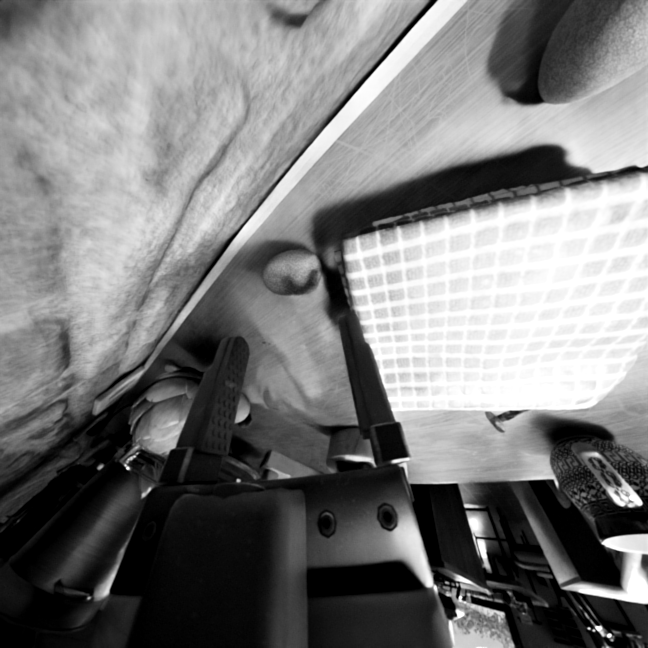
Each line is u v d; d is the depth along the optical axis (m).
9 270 0.053
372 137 0.114
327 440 0.359
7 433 0.150
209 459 0.067
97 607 0.372
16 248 0.051
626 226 0.061
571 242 0.068
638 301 0.071
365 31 0.070
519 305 0.085
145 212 0.074
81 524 0.398
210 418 0.070
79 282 0.083
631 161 0.089
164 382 0.203
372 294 0.110
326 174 0.131
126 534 0.435
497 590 2.155
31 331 0.079
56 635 2.132
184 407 0.193
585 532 0.873
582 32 0.058
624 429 0.186
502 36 0.080
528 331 0.092
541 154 0.098
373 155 0.119
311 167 0.131
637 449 0.197
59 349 0.107
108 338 0.151
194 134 0.063
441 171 0.115
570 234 0.067
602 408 0.178
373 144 0.116
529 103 0.089
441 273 0.092
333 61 0.076
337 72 0.082
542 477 0.272
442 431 0.262
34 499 1.809
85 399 0.247
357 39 0.072
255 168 0.106
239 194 0.116
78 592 0.327
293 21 0.053
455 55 0.087
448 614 2.636
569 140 0.092
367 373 0.070
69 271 0.074
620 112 0.082
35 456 0.304
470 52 0.085
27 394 0.114
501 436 0.239
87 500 0.434
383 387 0.066
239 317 0.231
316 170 0.131
